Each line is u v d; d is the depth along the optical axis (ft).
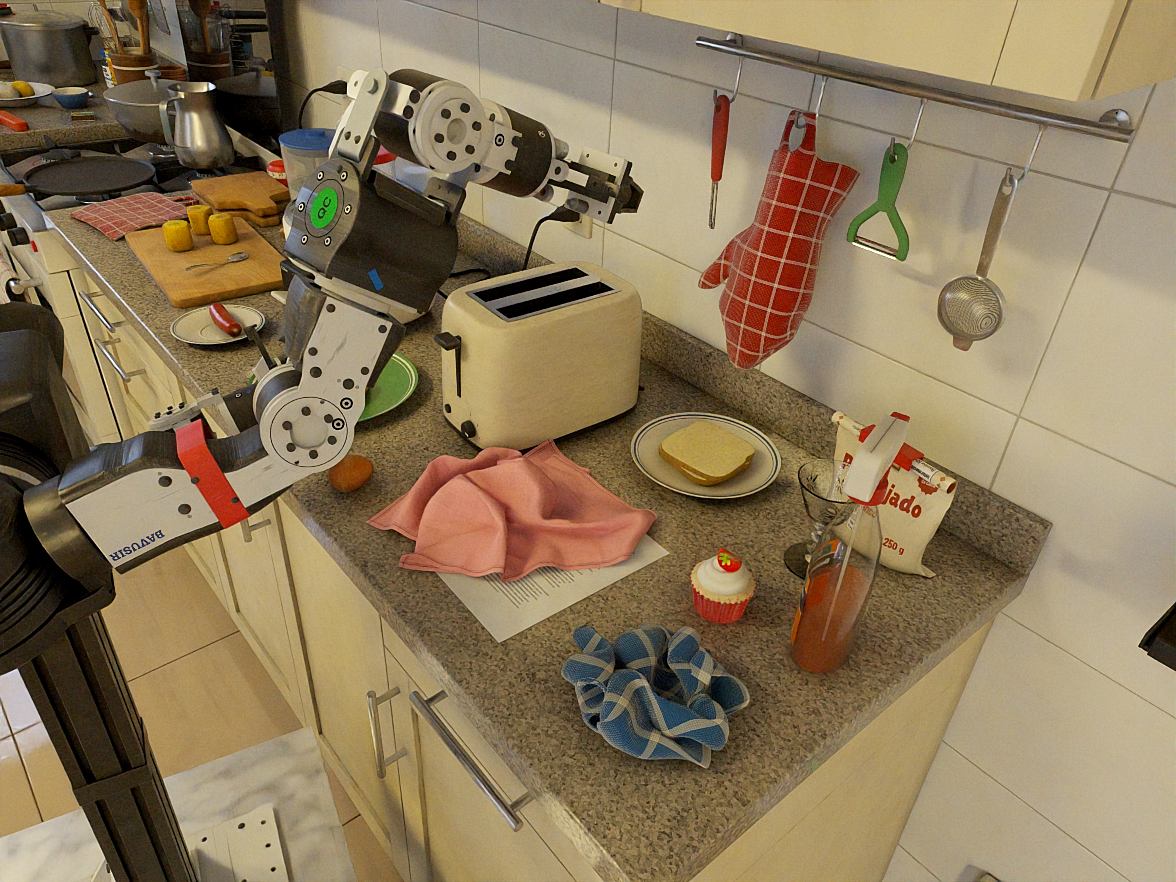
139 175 6.553
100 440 6.958
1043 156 2.796
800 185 3.221
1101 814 3.452
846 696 2.754
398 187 1.819
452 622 2.938
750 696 2.734
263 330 4.629
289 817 3.831
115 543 1.777
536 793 2.514
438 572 3.134
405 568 3.140
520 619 2.959
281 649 5.346
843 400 3.730
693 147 3.911
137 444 1.845
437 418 3.991
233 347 4.459
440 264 1.919
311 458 1.852
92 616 2.492
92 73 8.760
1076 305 2.870
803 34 2.131
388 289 1.873
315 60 6.509
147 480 1.764
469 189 5.469
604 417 3.930
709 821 2.375
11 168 6.946
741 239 3.504
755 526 3.439
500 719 2.619
